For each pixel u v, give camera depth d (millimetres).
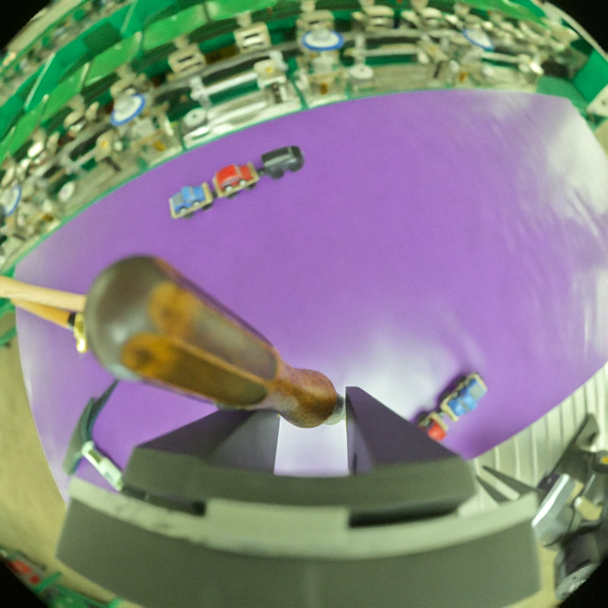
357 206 404
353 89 578
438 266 385
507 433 344
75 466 375
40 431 404
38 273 447
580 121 395
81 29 896
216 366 63
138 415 392
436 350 371
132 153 631
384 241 395
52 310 405
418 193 400
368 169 411
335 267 396
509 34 445
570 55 433
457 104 417
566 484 169
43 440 401
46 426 404
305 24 461
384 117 422
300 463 366
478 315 371
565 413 334
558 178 384
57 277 438
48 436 401
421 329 376
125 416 393
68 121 469
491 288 374
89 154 581
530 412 343
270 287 399
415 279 385
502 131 404
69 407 404
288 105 607
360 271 392
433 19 453
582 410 329
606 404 324
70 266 437
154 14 599
